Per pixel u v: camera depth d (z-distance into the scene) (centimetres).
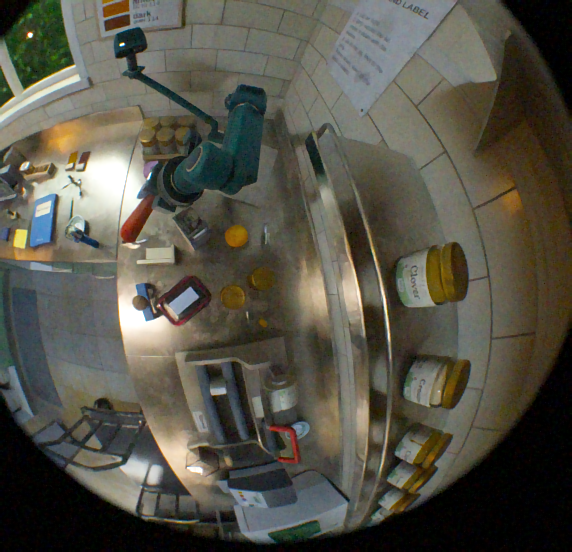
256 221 65.4
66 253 41.1
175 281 51.3
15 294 57.6
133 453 36.1
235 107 25.1
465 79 11.3
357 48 29.7
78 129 54.6
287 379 39.4
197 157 17.4
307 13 36.8
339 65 37.4
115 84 46.3
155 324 44.7
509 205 9.9
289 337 53.9
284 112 76.9
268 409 24.6
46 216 39.7
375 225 16.3
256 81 65.0
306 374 50.1
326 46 40.4
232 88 66.5
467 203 16.7
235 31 42.2
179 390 38.4
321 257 57.5
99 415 43.7
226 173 19.3
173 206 25.8
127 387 80.1
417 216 19.3
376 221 16.6
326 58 42.1
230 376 37.1
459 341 14.9
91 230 47.3
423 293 11.0
